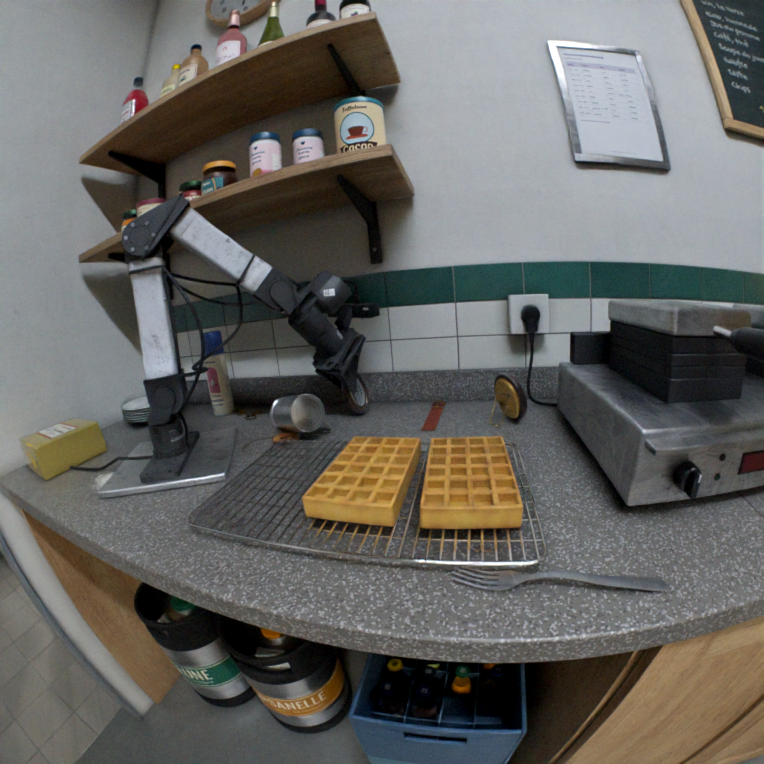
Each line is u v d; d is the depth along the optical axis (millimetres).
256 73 490
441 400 771
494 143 609
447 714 559
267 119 696
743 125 389
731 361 289
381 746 438
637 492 289
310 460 535
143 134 585
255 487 426
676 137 485
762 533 199
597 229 607
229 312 850
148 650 743
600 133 534
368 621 234
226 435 636
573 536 295
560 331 678
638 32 412
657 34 396
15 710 421
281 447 555
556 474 414
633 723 219
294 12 586
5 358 490
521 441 526
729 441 230
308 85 571
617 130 520
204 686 699
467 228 675
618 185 566
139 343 917
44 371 600
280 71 501
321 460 492
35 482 450
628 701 208
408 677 629
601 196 584
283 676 589
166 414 497
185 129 632
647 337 370
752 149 414
